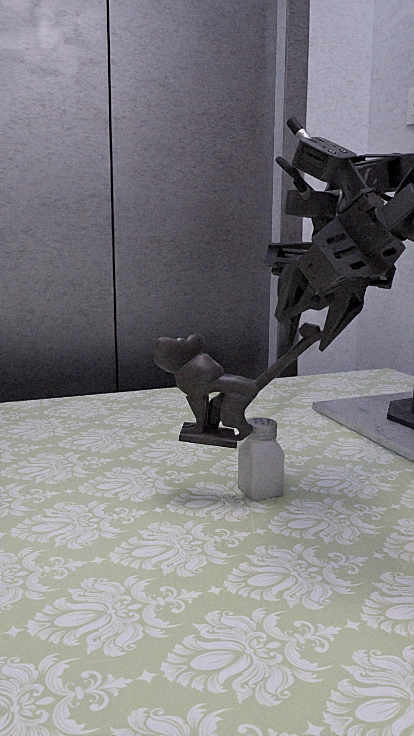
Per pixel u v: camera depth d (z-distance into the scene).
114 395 1.281
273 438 0.790
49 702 0.456
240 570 0.635
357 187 0.581
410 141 1.502
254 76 1.567
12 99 1.391
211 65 1.525
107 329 1.574
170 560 0.653
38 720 0.439
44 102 1.415
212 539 0.697
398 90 1.528
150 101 1.494
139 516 0.752
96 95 1.450
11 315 1.488
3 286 1.468
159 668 0.493
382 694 0.465
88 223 1.504
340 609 0.570
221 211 1.612
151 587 0.604
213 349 1.684
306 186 0.641
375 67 1.605
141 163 1.517
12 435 1.037
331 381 1.401
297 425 1.094
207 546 0.682
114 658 0.504
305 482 0.852
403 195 0.553
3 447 0.981
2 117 1.392
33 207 1.454
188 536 0.704
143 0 1.441
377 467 0.905
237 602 0.581
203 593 0.595
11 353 1.506
